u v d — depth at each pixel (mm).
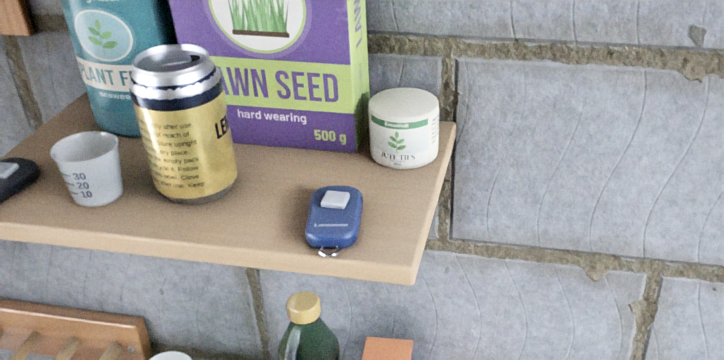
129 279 911
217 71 547
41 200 589
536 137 688
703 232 712
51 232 559
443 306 834
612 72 638
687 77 628
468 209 750
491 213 748
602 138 676
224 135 562
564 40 631
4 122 806
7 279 956
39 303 971
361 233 545
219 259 541
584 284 776
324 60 598
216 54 614
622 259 748
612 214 720
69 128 691
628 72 636
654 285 759
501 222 752
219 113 550
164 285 905
